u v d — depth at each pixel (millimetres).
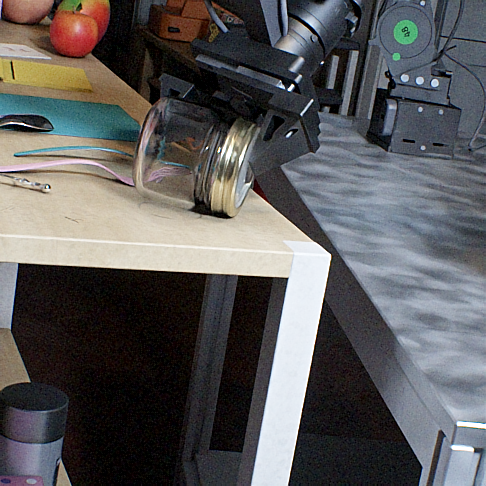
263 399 912
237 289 3198
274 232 919
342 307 1064
